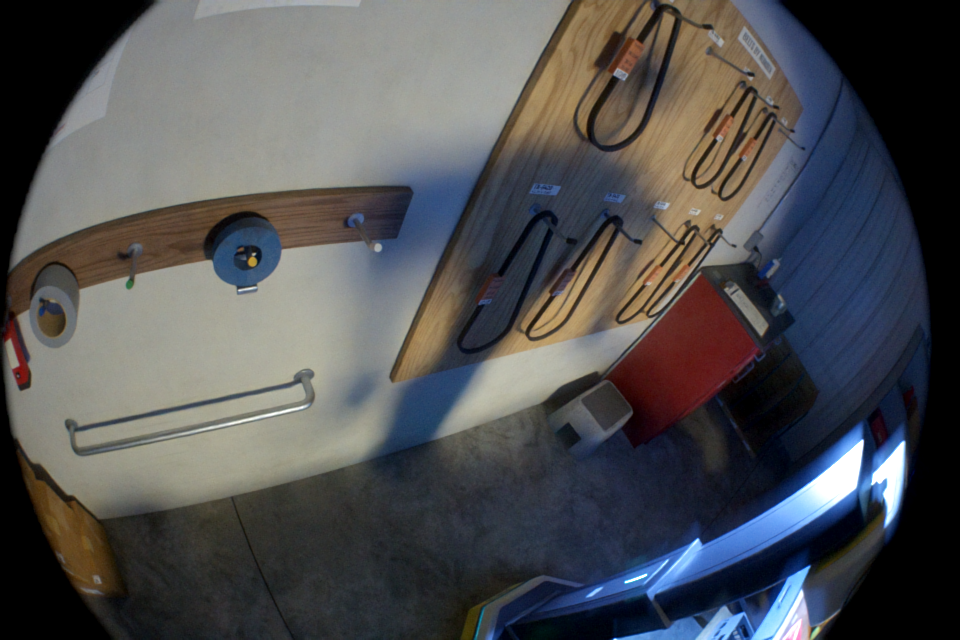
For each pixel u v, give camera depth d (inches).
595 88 24.94
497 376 61.96
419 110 22.24
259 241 20.96
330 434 51.36
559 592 50.62
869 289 75.31
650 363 81.19
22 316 13.13
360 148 22.62
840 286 85.89
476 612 50.98
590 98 25.62
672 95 28.13
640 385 83.96
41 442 21.10
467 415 69.75
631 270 52.63
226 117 16.38
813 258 93.04
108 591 27.35
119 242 16.75
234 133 17.44
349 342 37.93
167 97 13.10
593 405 78.23
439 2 16.34
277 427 43.63
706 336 69.90
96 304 19.04
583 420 77.17
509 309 45.42
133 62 9.51
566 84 23.78
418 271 34.70
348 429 52.65
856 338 82.22
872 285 73.87
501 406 74.57
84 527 28.87
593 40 21.06
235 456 44.10
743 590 21.00
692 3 18.96
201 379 31.03
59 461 24.96
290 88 17.12
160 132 14.44
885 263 66.64
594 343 71.79
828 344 92.75
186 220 18.93
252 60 14.52
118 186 14.87
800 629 26.47
